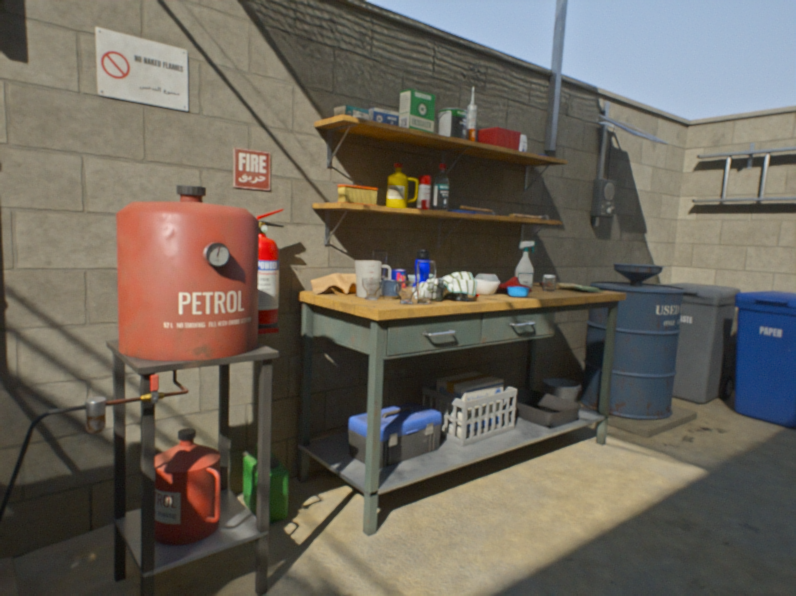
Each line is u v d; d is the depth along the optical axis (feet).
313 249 8.190
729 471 9.510
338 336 7.537
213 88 7.000
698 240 15.091
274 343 7.968
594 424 11.568
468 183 10.094
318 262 8.272
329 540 6.804
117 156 6.408
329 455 7.920
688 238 15.292
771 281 13.803
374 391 6.700
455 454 8.159
